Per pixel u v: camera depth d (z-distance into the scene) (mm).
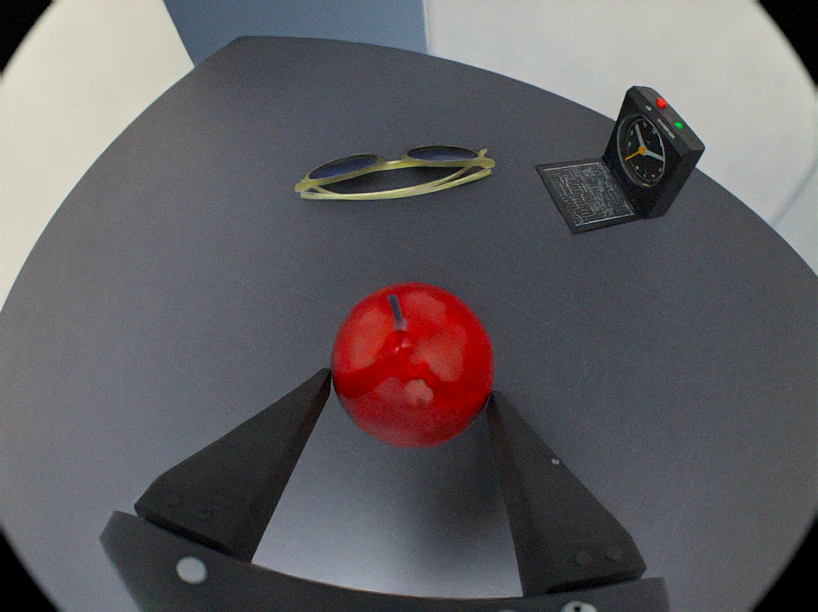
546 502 83
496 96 307
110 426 207
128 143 368
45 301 272
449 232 245
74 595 131
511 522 91
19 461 191
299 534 174
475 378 127
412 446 140
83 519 172
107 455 197
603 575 56
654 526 151
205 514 63
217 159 310
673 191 205
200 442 200
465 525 170
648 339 200
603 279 220
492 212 249
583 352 202
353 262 242
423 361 114
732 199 240
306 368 215
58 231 320
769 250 214
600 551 63
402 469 186
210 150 319
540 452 106
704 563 128
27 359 243
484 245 239
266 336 226
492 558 160
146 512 59
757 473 144
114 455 197
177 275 256
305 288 238
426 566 162
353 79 341
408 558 164
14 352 250
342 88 335
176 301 246
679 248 224
